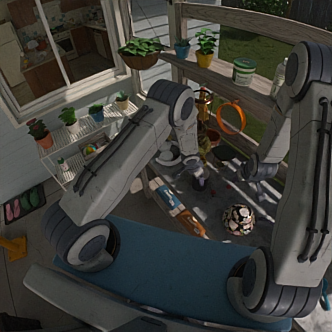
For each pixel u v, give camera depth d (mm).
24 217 1843
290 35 518
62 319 1137
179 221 1458
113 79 1913
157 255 371
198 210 829
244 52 4444
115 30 1662
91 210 289
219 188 892
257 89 673
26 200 1904
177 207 1563
